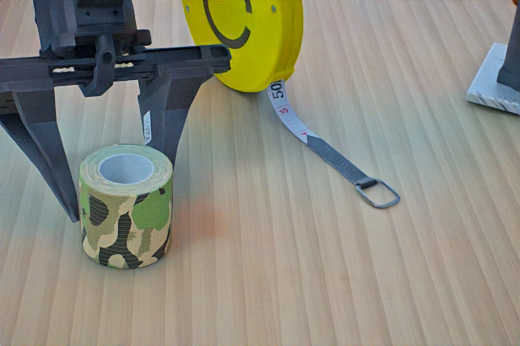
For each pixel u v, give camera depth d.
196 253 0.539
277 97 0.665
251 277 0.526
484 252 0.559
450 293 0.526
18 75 0.510
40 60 0.520
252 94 0.693
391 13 0.825
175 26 0.775
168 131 0.553
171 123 0.554
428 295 0.524
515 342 0.498
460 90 0.720
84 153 0.614
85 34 0.524
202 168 0.610
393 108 0.690
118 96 0.677
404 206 0.591
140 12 0.792
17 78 0.509
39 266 0.521
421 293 0.525
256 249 0.546
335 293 0.520
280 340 0.487
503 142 0.662
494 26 0.818
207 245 0.546
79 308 0.496
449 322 0.507
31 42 0.735
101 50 0.528
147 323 0.490
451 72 0.743
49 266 0.521
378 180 0.608
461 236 0.570
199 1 0.695
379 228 0.571
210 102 0.679
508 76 0.701
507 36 0.804
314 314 0.505
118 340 0.479
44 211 0.561
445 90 0.718
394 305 0.515
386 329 0.499
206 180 0.599
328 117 0.673
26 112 0.512
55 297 0.501
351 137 0.653
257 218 0.570
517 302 0.524
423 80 0.729
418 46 0.776
